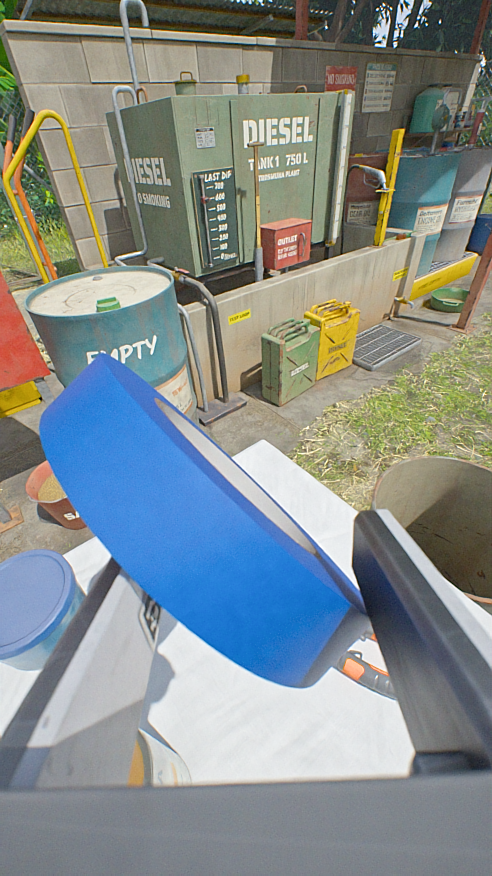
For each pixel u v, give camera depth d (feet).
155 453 0.224
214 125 5.489
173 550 0.213
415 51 11.079
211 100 5.289
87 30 6.473
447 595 0.197
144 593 0.263
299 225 6.753
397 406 6.806
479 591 3.334
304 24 8.842
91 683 0.176
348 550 1.574
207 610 0.215
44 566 1.317
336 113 6.682
